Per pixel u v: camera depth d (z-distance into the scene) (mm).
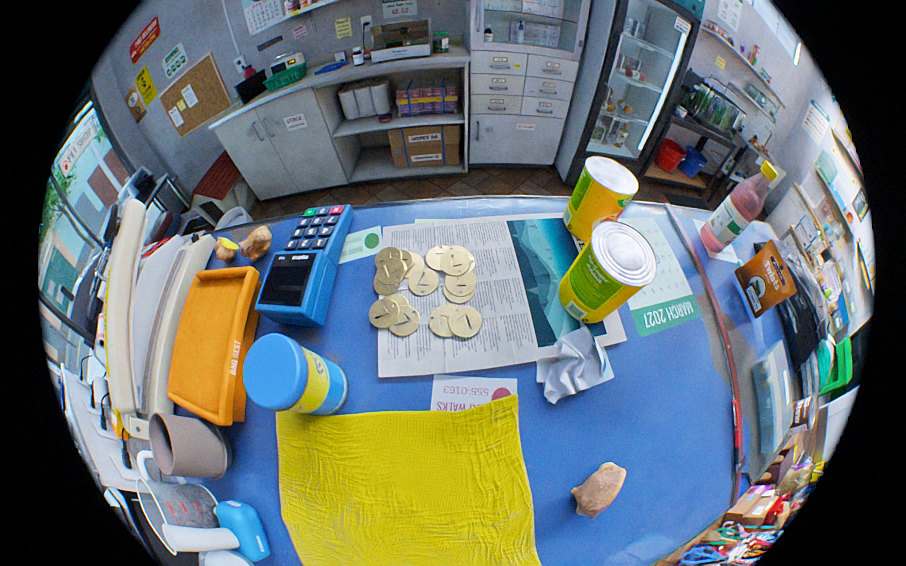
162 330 216
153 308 258
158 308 227
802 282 188
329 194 1745
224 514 105
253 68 954
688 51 603
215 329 237
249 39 815
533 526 163
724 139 1138
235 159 1265
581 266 234
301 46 1028
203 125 1249
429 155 1625
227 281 274
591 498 150
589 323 276
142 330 219
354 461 204
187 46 540
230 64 914
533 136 1520
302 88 989
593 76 1003
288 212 1678
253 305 276
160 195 1423
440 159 1658
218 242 311
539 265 319
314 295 259
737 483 113
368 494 185
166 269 303
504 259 324
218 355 220
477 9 794
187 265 279
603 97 1037
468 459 208
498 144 1585
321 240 297
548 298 295
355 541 151
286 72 1010
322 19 897
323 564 124
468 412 233
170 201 1600
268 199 1749
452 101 1307
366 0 852
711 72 910
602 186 256
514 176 1777
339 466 200
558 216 362
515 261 323
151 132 955
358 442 215
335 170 1545
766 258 214
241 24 675
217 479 145
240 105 998
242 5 539
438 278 310
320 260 273
